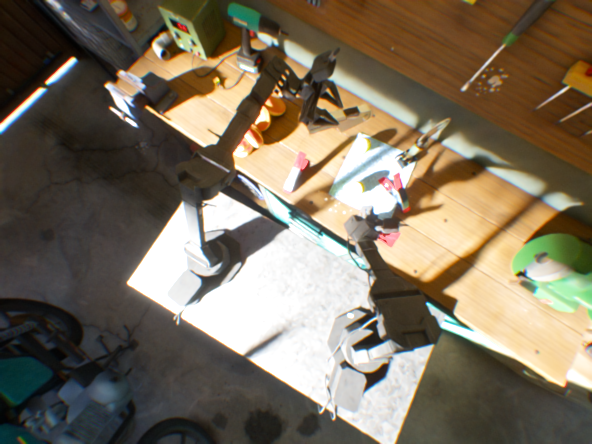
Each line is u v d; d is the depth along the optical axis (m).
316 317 0.761
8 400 0.939
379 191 0.880
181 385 1.567
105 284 1.715
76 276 1.731
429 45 0.642
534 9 0.451
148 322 1.655
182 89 0.995
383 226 0.657
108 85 0.857
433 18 0.588
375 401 0.708
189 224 0.553
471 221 0.856
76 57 2.109
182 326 1.645
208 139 0.944
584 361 0.843
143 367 1.595
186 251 0.672
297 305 0.770
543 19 0.483
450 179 0.890
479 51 0.588
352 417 0.701
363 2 0.652
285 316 0.763
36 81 1.995
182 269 0.801
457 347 1.587
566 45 0.494
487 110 0.692
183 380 1.573
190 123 0.960
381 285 0.436
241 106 0.496
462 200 0.872
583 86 0.495
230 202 0.848
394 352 0.415
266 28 0.804
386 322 0.376
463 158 0.907
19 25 1.755
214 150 0.485
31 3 1.762
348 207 0.874
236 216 0.837
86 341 1.636
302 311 0.766
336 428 1.500
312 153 0.923
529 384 1.535
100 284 1.716
